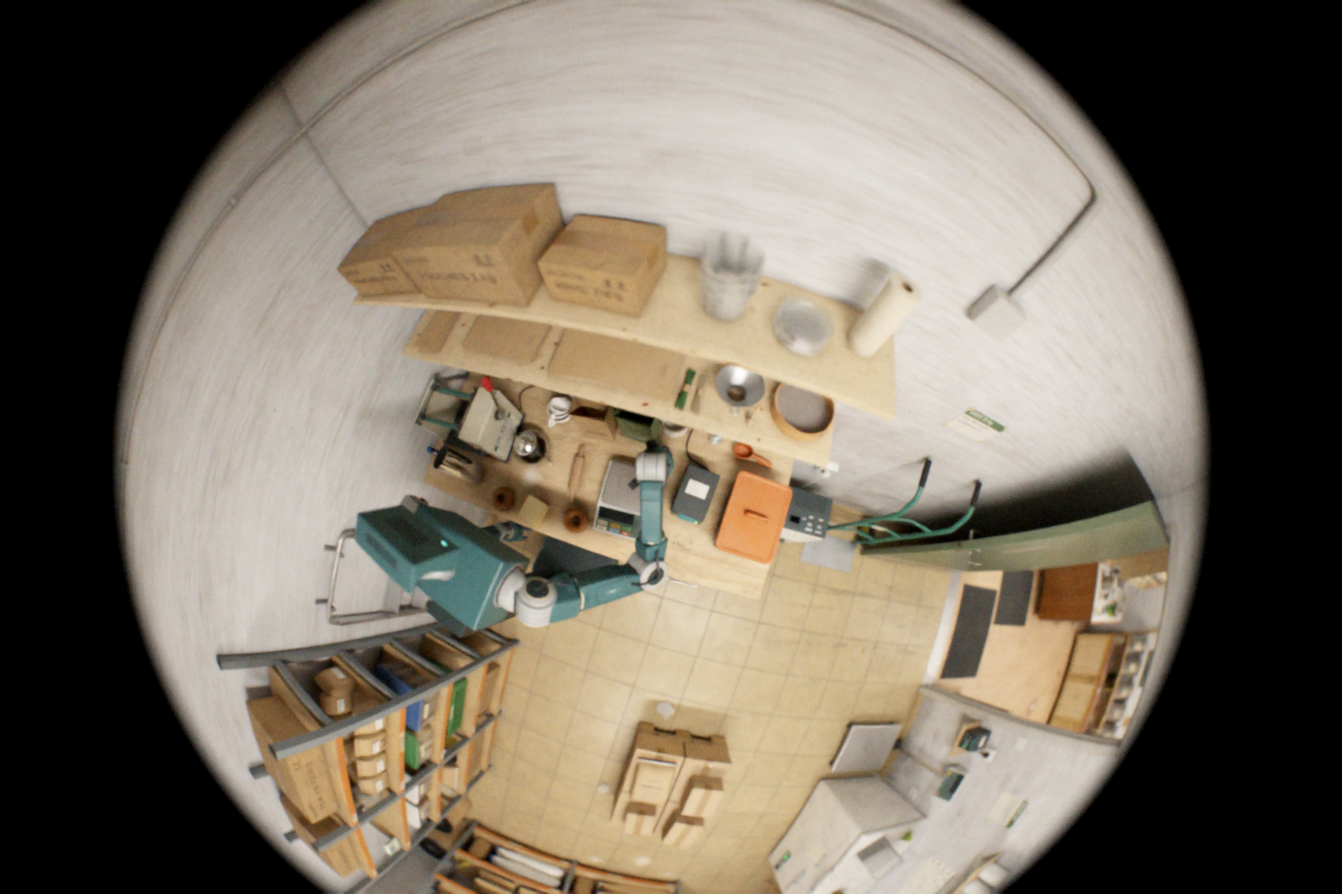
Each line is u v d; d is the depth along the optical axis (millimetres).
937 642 1913
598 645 2011
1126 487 429
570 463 1397
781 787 1663
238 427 415
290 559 663
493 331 965
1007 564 1244
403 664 1145
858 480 1618
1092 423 427
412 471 1327
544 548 1927
